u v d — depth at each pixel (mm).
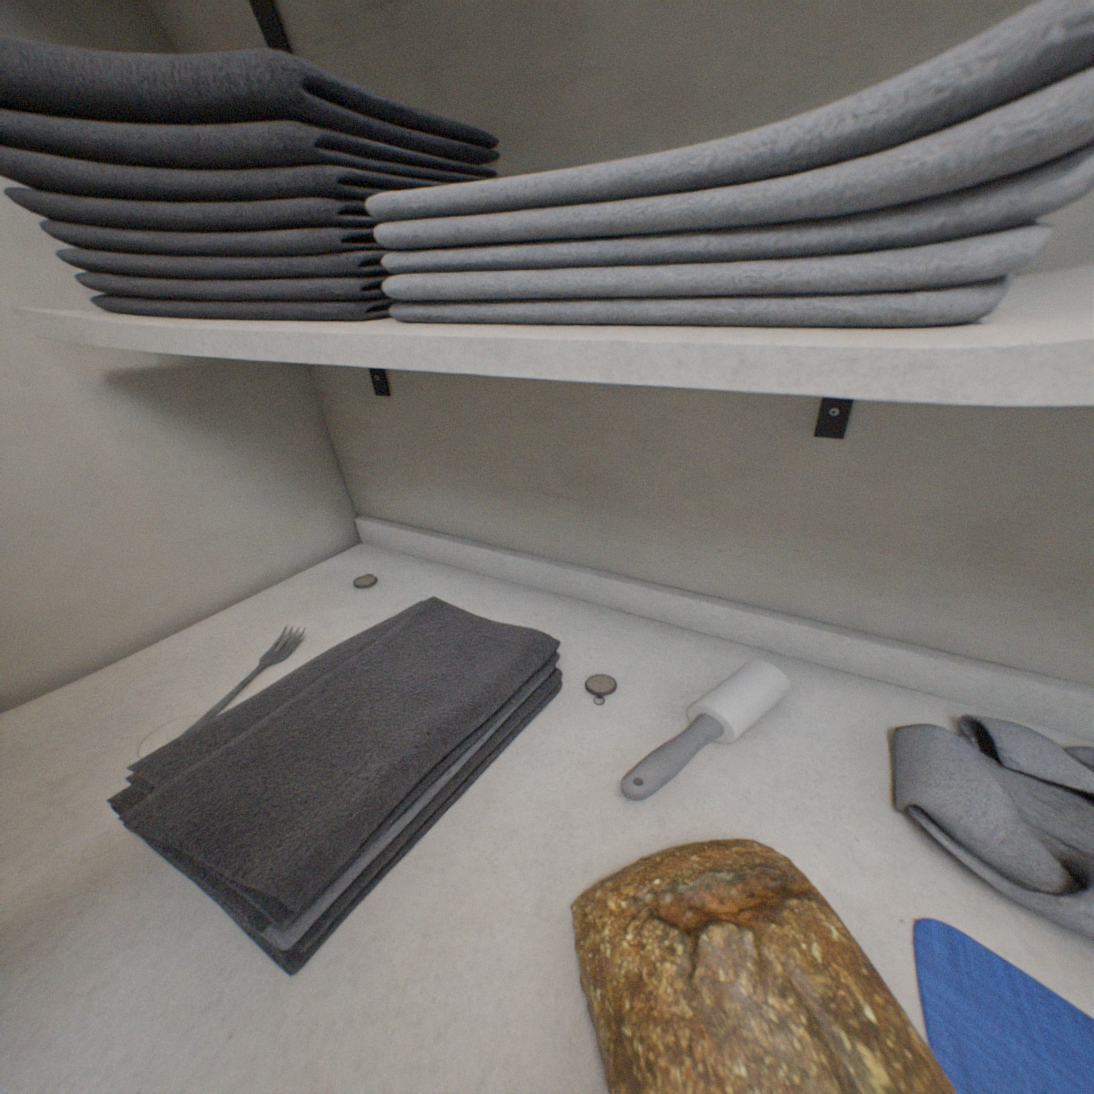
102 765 589
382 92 584
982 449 487
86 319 517
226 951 435
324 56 600
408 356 356
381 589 868
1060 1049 398
